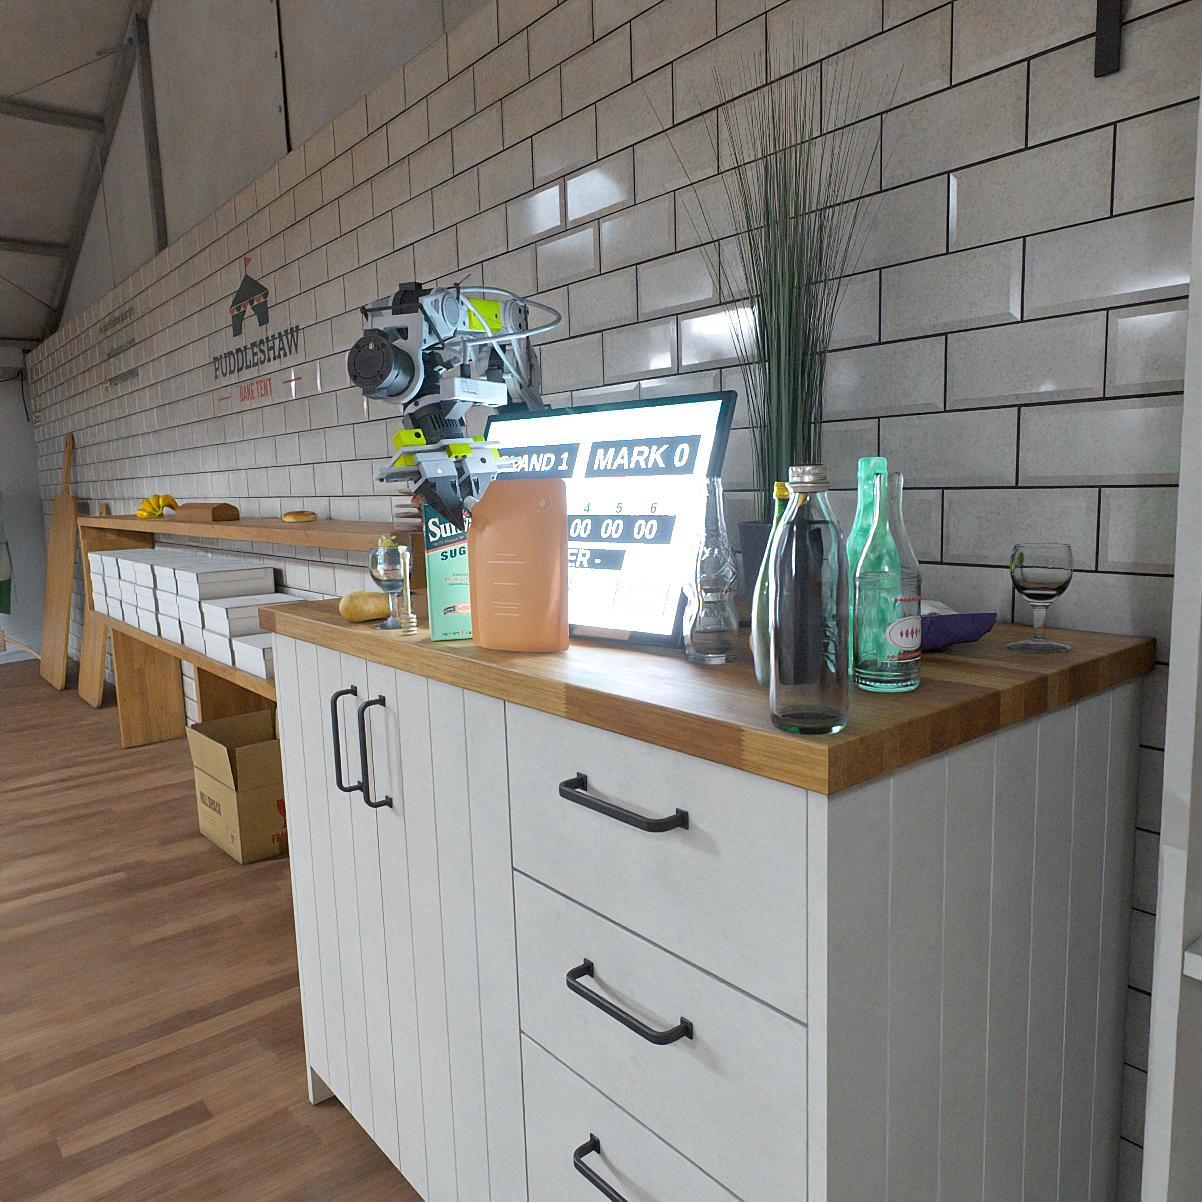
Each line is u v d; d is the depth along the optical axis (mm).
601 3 1628
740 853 773
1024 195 1107
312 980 1617
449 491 1093
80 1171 1545
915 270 1226
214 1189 1496
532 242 1865
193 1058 1844
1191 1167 863
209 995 2072
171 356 3814
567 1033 1007
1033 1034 959
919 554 1269
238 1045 1882
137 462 4433
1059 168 1073
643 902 880
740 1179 818
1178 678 772
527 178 1847
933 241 1202
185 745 4119
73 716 4724
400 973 1328
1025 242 1117
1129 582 1065
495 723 1051
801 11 1316
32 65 4300
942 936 825
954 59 1156
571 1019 998
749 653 1028
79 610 5962
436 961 1234
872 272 1279
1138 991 1112
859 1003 748
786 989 750
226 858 2840
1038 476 1132
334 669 1389
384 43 2552
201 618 2956
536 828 1010
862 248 1246
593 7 1649
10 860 2877
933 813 795
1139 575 1060
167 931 2380
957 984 848
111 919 2457
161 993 2086
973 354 1177
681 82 1505
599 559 1134
